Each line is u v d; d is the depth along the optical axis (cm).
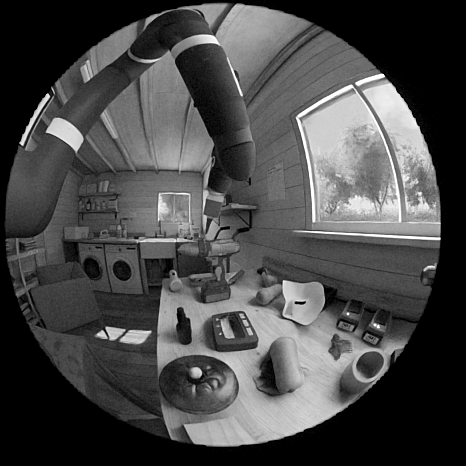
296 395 6.4
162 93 73.4
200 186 267.7
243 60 45.8
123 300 148.6
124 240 169.5
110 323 91.8
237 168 26.9
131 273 169.8
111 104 61.6
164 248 193.3
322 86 27.1
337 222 39.2
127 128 105.9
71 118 6.3
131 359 56.9
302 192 55.4
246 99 84.6
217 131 20.4
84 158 123.1
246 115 19.2
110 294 152.3
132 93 61.1
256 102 80.0
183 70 11.4
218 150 24.5
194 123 124.4
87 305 60.3
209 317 34.7
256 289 53.0
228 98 15.5
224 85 13.7
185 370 11.0
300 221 57.3
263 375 13.5
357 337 12.6
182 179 254.4
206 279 64.0
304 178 53.8
